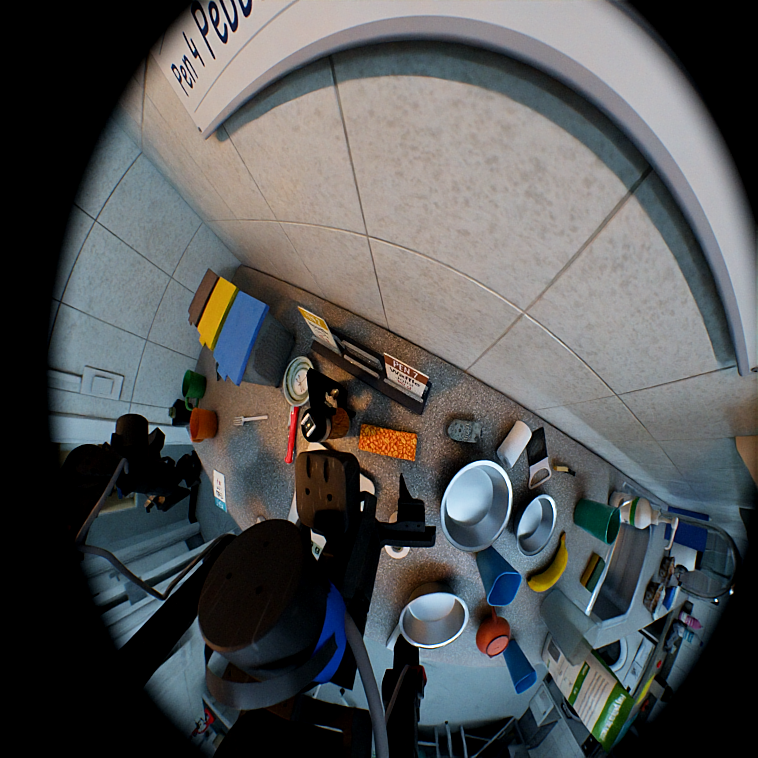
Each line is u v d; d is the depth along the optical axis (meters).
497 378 0.311
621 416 0.150
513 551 0.275
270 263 0.345
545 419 0.340
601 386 0.145
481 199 0.090
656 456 0.132
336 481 0.095
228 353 0.224
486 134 0.055
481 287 0.160
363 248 0.190
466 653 0.212
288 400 0.318
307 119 0.065
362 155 0.090
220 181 0.117
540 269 0.105
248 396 0.342
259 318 0.237
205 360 0.363
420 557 0.281
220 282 0.265
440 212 0.114
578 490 0.293
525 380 0.257
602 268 0.067
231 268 0.418
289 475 0.309
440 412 0.340
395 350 0.364
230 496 0.284
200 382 0.321
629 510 0.197
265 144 0.080
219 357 0.223
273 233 0.219
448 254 0.147
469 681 0.664
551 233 0.079
